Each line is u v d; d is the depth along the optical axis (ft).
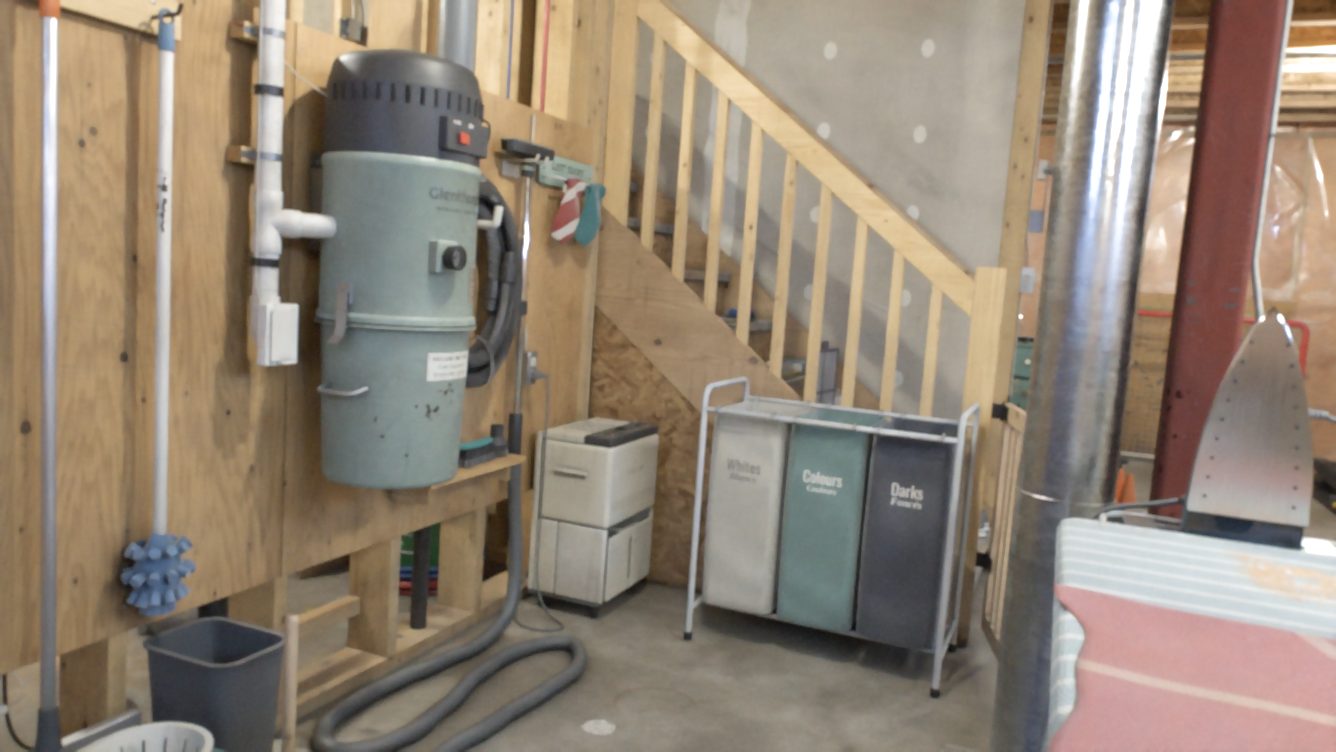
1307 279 21.877
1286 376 3.265
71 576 5.510
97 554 5.647
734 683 8.695
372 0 7.977
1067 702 1.893
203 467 6.291
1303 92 19.157
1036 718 4.283
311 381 7.120
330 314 6.501
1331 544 3.638
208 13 5.965
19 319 5.083
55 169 4.964
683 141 10.814
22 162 5.012
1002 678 4.431
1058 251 4.168
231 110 6.201
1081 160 4.074
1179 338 4.033
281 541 7.020
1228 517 3.552
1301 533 3.348
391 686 7.963
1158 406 23.197
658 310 11.070
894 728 8.024
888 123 12.986
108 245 5.508
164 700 5.849
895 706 8.450
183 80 5.850
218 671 5.662
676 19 10.739
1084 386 4.112
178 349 6.018
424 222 6.433
